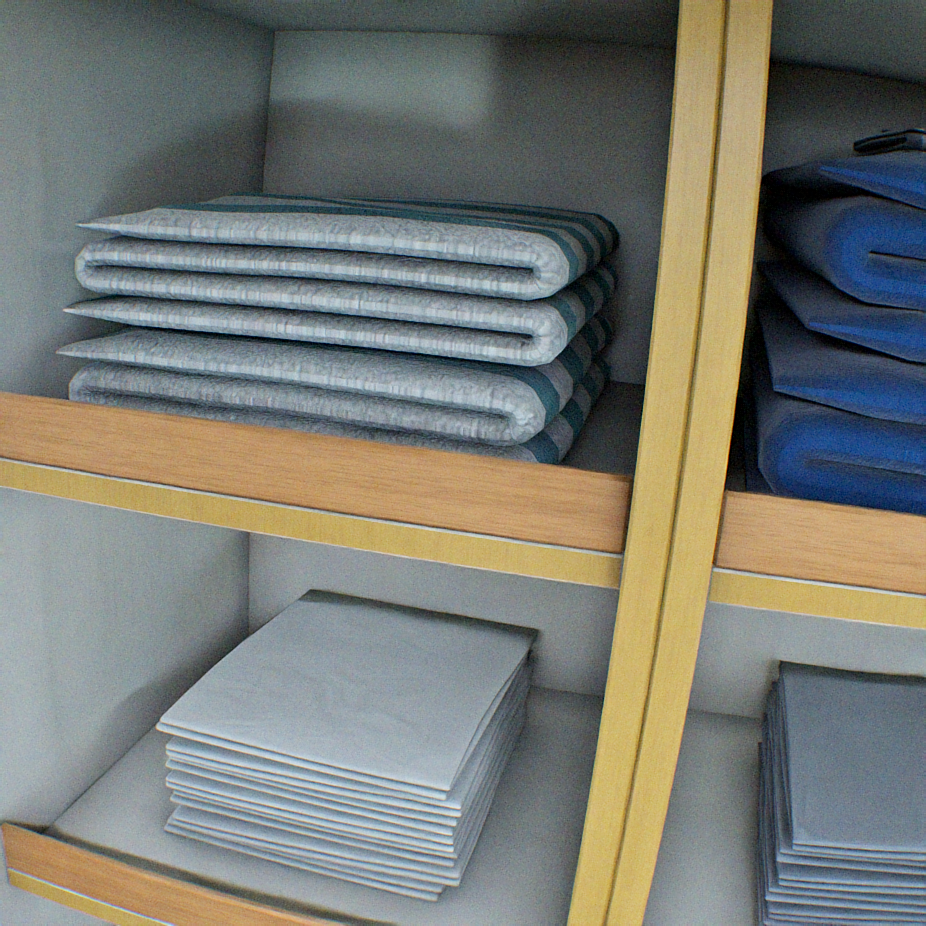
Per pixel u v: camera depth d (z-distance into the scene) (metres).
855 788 0.621
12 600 0.607
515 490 0.468
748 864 0.690
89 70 0.600
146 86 0.671
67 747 0.685
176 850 0.660
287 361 0.523
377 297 0.502
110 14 0.607
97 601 0.712
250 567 0.983
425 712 0.694
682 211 0.400
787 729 0.707
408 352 0.535
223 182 0.816
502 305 0.493
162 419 0.500
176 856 0.654
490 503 0.472
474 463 0.469
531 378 0.530
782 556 0.448
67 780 0.687
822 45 0.649
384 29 0.820
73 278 0.630
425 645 0.795
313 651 0.770
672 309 0.410
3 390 0.574
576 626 0.924
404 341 0.505
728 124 0.387
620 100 0.808
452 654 0.784
